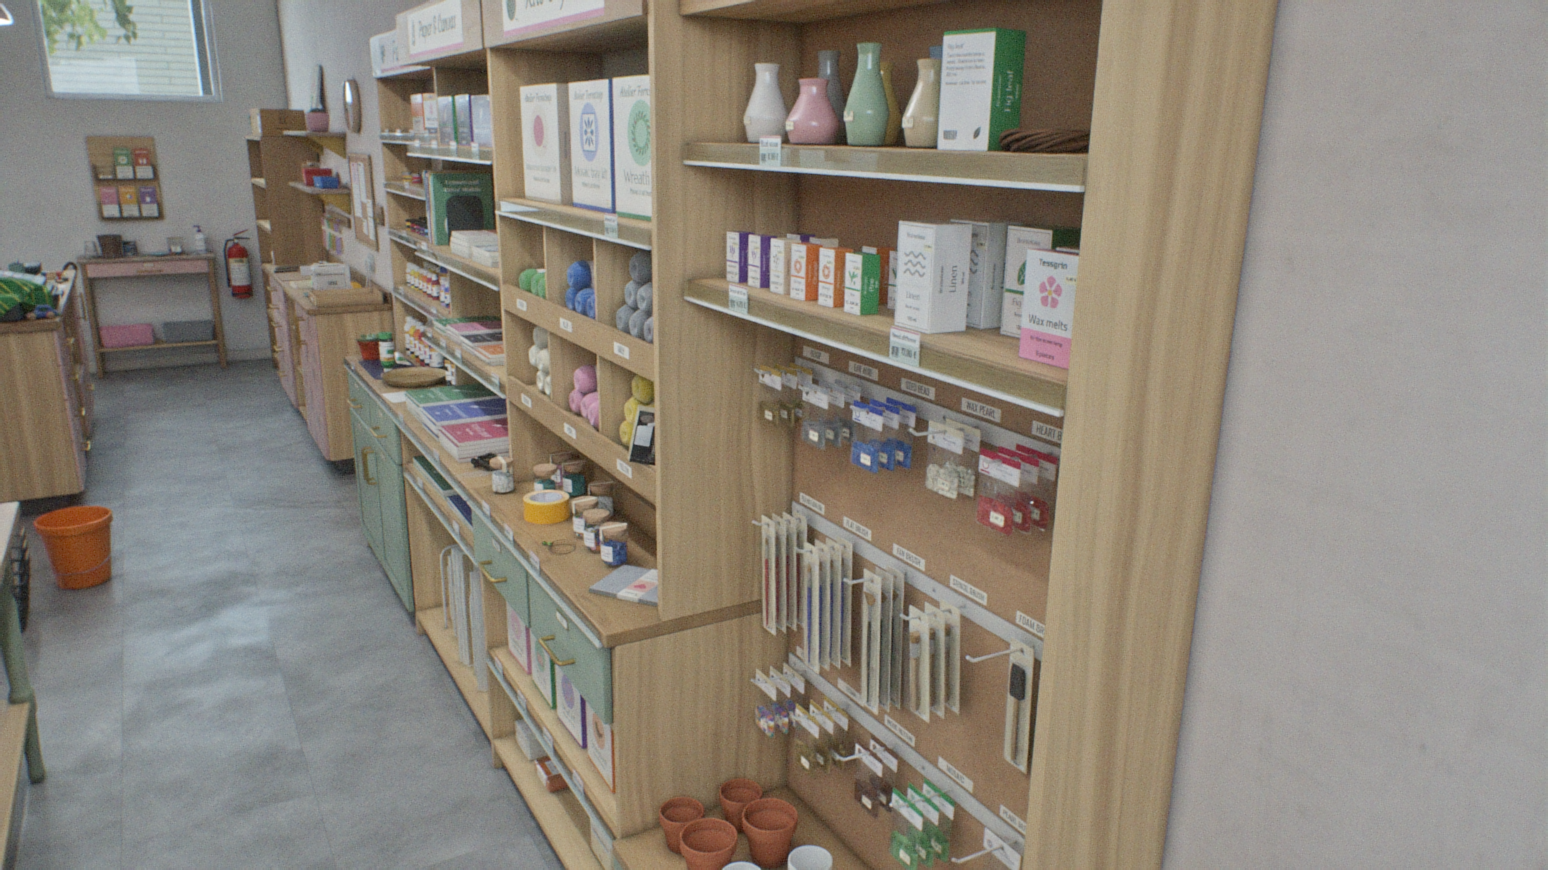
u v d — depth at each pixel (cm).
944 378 133.3
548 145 251.6
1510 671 103.4
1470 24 99.3
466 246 316.7
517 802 296.0
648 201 207.1
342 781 304.5
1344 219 112.0
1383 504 112.2
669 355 197.3
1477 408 103.0
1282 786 127.2
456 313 370.8
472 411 340.5
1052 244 135.6
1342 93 110.5
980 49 132.6
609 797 234.4
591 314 236.6
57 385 497.2
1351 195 111.0
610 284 223.7
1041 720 126.9
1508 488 101.5
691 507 207.7
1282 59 115.7
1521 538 101.1
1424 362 106.7
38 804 292.5
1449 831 110.6
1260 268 121.1
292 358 661.8
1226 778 134.1
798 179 201.5
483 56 293.7
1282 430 121.3
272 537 484.4
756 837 206.5
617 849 215.3
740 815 218.4
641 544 250.2
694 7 177.2
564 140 246.6
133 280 797.6
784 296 176.3
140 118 775.2
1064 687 125.5
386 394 387.6
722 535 212.9
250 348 848.6
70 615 405.0
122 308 798.5
